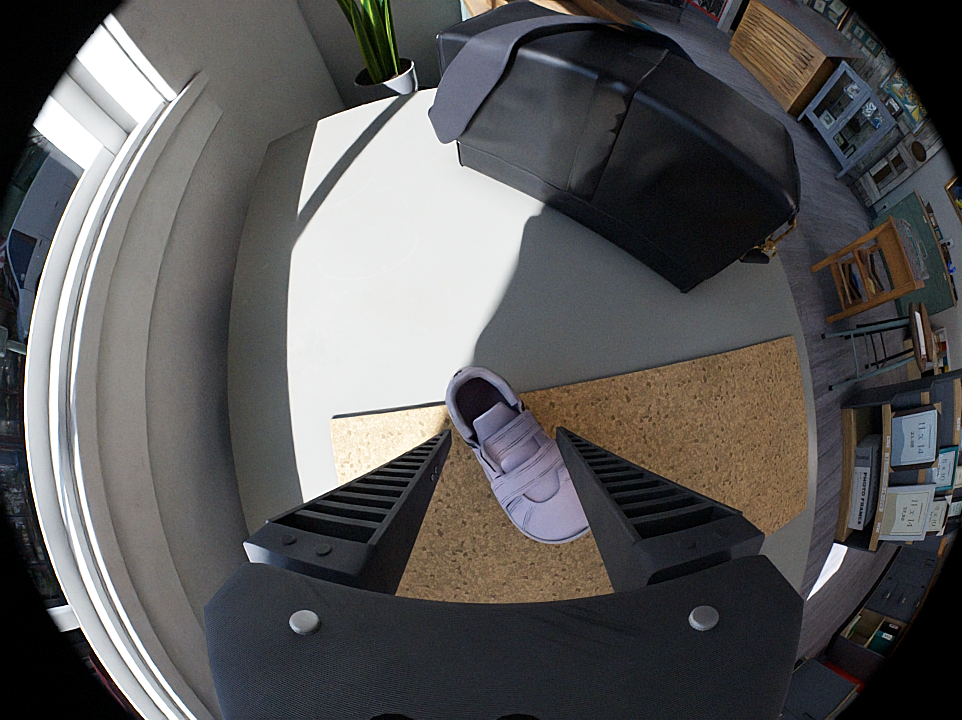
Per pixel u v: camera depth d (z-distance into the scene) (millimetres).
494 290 272
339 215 295
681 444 237
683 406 243
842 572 659
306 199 304
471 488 239
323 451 252
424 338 267
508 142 218
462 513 235
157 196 175
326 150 319
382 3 304
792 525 209
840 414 896
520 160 234
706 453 233
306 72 482
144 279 176
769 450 228
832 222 1109
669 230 200
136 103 101
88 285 96
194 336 267
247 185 363
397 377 262
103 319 123
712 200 147
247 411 261
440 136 246
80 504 64
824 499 821
